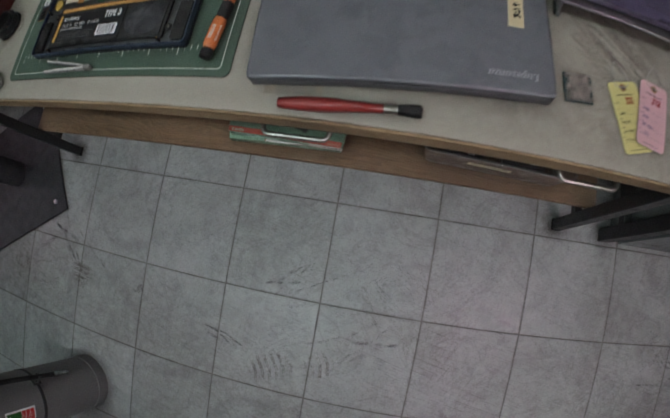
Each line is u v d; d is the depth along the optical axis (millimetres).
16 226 1360
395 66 441
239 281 1229
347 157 996
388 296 1172
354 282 1189
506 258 1146
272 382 1173
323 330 1179
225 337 1209
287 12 468
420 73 437
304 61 455
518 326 1113
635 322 1060
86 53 527
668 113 418
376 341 1157
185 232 1272
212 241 1256
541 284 1122
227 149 1036
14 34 574
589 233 1123
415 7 449
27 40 560
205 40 482
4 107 1483
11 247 1365
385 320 1163
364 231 1206
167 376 1212
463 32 438
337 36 455
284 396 1163
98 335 1261
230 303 1222
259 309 1209
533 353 1094
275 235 1235
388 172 979
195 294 1239
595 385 1050
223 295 1228
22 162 1399
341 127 470
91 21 520
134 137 1079
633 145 419
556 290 1113
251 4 505
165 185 1304
